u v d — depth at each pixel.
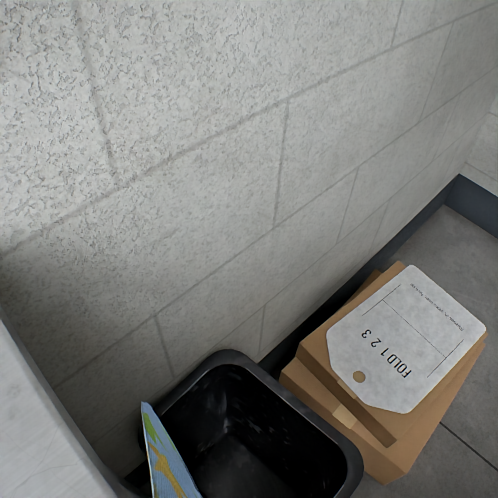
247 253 0.567
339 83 0.475
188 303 0.530
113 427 0.590
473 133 1.197
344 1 0.388
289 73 0.398
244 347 0.798
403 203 1.038
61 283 0.344
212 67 0.323
